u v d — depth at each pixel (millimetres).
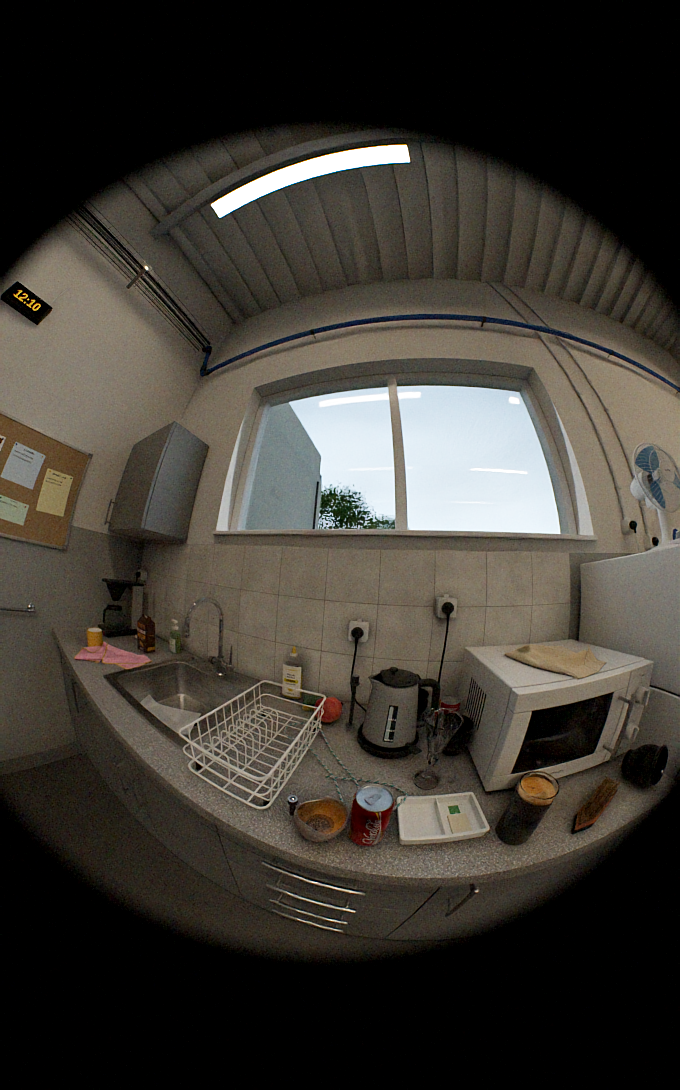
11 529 392
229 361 1327
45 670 476
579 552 545
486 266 747
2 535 343
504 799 180
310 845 154
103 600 930
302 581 847
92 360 611
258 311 1579
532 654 375
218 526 1058
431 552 731
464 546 707
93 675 441
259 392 1269
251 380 1252
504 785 202
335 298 1298
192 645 954
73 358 491
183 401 1423
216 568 985
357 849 146
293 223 651
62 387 505
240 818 188
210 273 1017
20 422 337
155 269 624
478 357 813
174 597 1048
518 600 602
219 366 1362
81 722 447
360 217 602
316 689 746
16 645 352
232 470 1134
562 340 643
